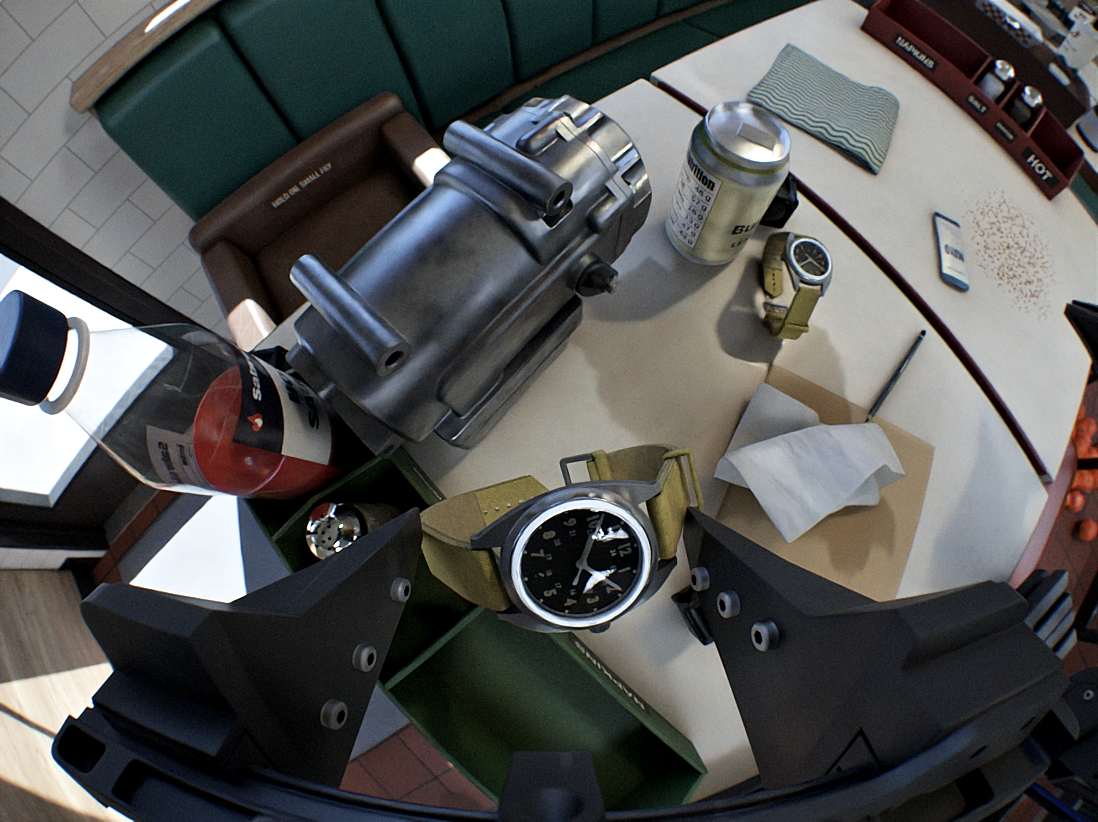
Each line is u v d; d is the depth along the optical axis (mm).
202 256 521
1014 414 281
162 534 1039
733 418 302
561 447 305
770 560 84
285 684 59
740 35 424
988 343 301
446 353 202
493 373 239
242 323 507
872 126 358
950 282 315
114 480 982
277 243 598
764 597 76
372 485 284
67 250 477
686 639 264
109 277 578
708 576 100
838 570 266
